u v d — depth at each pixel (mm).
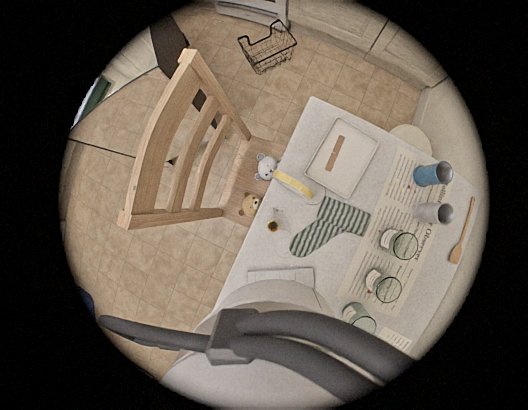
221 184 1307
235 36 1293
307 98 1287
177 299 1325
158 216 441
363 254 545
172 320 1328
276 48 1287
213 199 1310
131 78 500
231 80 1298
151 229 1323
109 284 1339
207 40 1298
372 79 1274
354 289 547
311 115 545
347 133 539
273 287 104
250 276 539
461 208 536
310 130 545
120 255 1332
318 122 544
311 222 548
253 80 1294
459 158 730
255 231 552
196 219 636
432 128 1011
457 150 756
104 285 1340
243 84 1296
